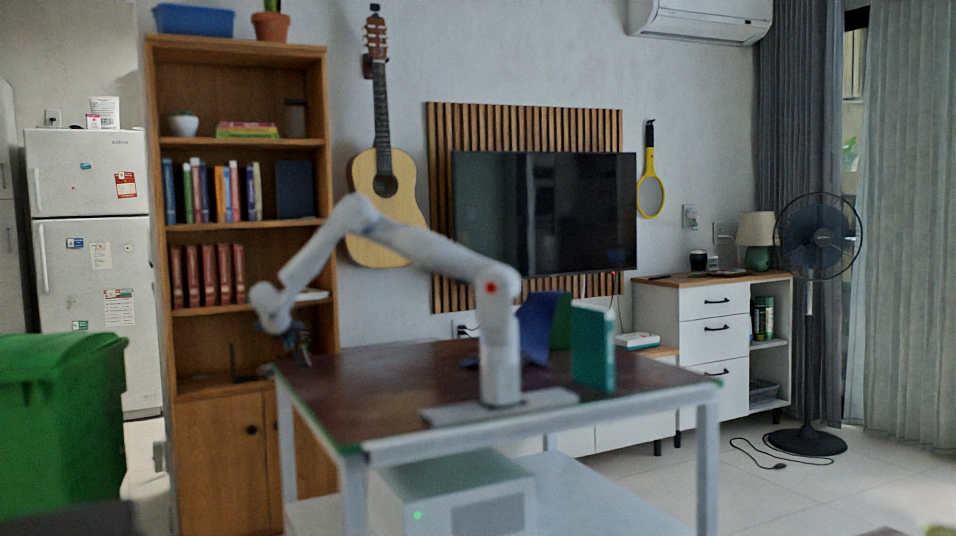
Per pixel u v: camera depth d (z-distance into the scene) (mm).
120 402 2593
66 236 3863
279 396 2342
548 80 3295
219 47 2382
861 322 3606
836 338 3564
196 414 2417
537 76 3267
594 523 2172
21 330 4021
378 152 2791
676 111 3657
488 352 1688
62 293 3875
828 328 3584
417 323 3086
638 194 3585
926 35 3128
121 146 3952
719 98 3784
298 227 2806
